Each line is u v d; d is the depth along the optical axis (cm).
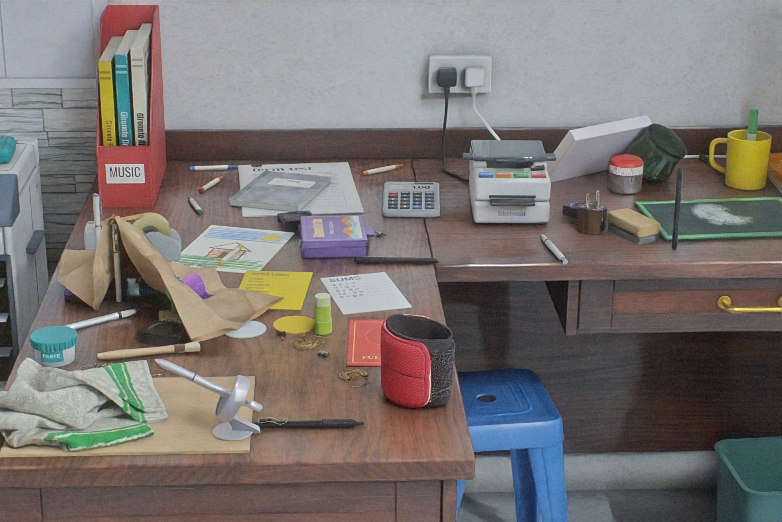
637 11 291.5
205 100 293.1
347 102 294.8
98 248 220.4
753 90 298.2
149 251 216.6
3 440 185.9
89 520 185.4
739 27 293.6
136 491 183.9
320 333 216.7
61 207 297.9
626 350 314.3
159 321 216.7
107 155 265.5
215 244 251.1
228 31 288.7
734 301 250.8
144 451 182.7
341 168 290.7
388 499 186.1
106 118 266.2
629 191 277.6
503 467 324.7
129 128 267.1
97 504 184.2
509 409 274.0
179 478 181.3
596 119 298.6
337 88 293.7
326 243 244.9
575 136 274.5
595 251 249.8
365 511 187.0
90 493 183.6
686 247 251.9
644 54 294.5
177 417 191.3
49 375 185.4
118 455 182.5
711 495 326.0
